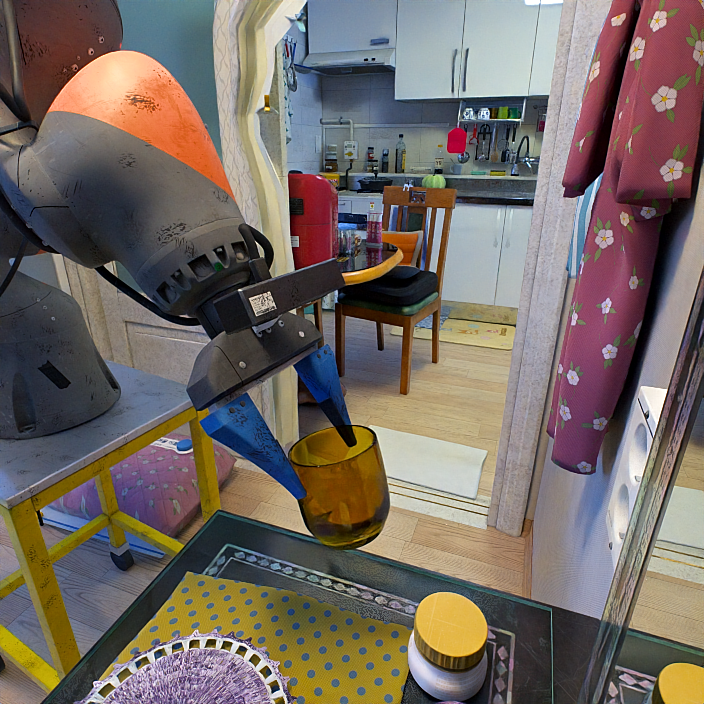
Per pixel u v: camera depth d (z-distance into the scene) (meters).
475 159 3.408
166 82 0.372
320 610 0.451
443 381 2.497
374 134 3.647
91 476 0.758
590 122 0.483
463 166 3.509
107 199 0.349
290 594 0.467
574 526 0.744
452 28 2.978
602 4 0.965
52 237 0.359
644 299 0.459
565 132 1.070
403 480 1.737
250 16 1.162
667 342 0.419
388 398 2.323
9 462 0.727
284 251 1.384
